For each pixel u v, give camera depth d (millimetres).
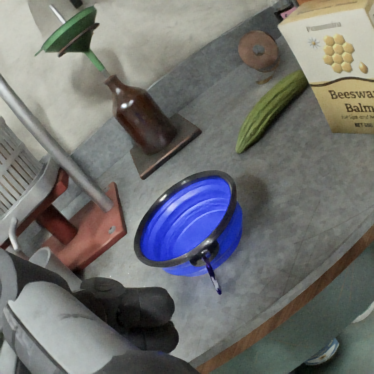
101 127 730
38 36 613
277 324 272
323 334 354
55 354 67
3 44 589
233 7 715
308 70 317
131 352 72
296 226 303
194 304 308
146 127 585
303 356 363
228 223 306
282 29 295
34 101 671
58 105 694
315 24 261
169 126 612
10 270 85
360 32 231
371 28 218
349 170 307
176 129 634
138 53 703
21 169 459
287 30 292
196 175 385
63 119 711
